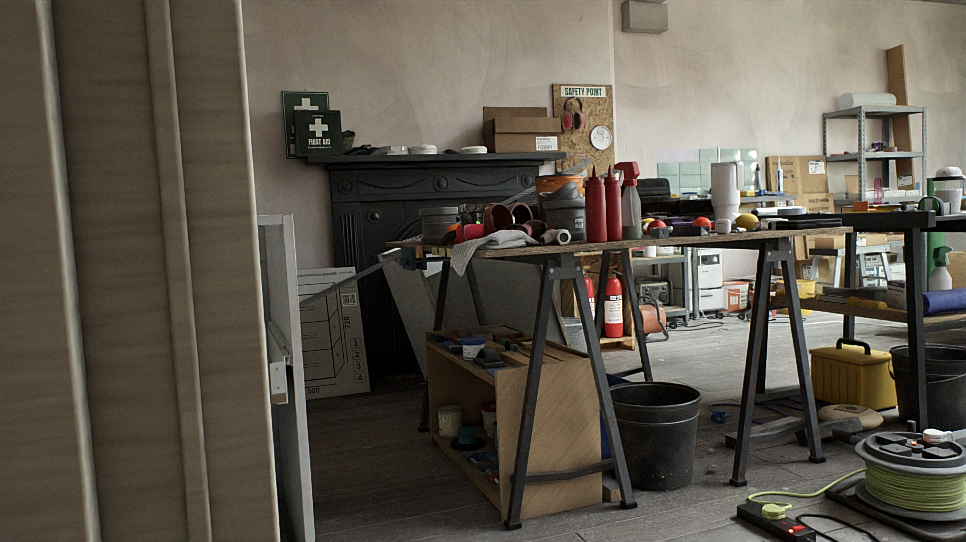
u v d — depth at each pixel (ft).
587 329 6.199
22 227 0.533
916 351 7.336
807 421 7.291
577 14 13.436
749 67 18.795
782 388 9.829
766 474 7.078
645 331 14.524
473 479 7.003
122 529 0.605
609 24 13.683
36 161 0.534
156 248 0.602
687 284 16.840
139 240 0.597
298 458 4.108
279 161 11.696
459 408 8.309
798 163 19.328
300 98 11.737
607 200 6.172
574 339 12.212
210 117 0.611
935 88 21.208
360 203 12.009
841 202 19.348
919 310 7.340
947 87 21.379
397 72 12.298
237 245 0.624
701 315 17.739
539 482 6.332
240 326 0.629
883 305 7.996
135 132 0.591
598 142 13.677
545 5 13.196
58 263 0.543
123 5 0.583
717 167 7.972
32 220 0.535
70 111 0.574
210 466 0.627
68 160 0.575
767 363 12.020
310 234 11.937
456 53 12.649
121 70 0.585
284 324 4.349
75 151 0.577
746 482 6.820
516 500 6.103
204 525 0.618
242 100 0.619
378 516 6.519
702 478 7.061
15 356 0.536
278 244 4.334
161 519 0.615
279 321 4.718
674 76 17.999
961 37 21.467
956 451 6.066
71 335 0.550
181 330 0.603
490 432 8.035
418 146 11.945
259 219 3.906
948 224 7.591
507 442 6.201
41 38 0.531
